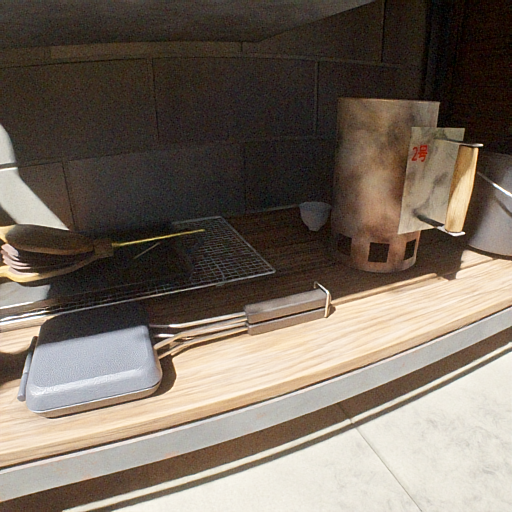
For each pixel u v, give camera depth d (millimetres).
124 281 508
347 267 580
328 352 389
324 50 787
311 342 406
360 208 533
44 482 285
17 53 572
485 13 760
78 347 343
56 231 547
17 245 459
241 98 767
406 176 449
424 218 493
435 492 423
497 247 581
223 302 490
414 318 441
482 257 604
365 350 389
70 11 354
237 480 459
